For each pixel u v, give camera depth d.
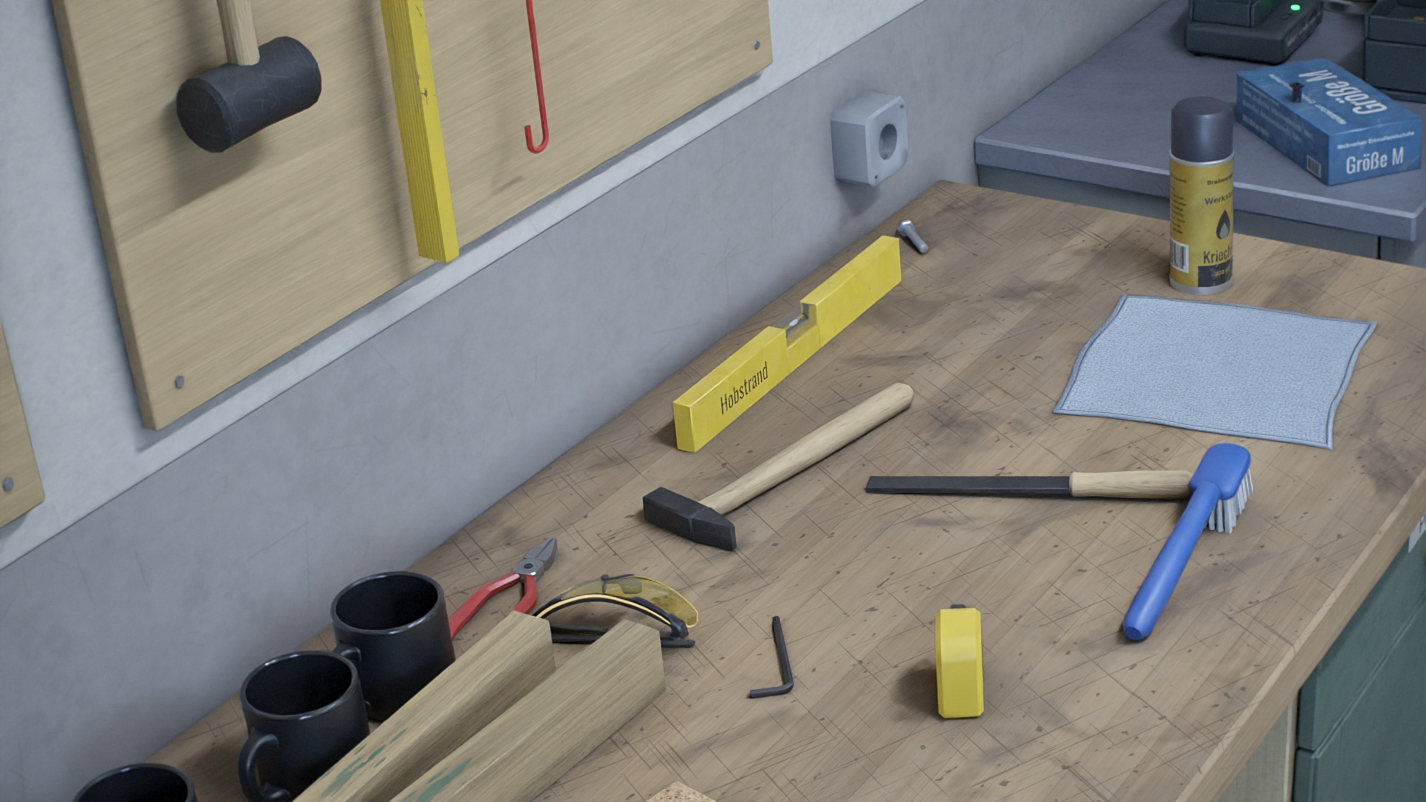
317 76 1.662
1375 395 2.113
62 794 1.705
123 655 1.731
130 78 1.596
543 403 2.113
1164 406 2.125
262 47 1.653
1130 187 2.605
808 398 2.205
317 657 1.728
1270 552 1.893
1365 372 2.154
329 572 1.913
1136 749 1.676
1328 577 1.852
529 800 1.681
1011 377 2.207
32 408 1.610
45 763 1.684
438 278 1.955
